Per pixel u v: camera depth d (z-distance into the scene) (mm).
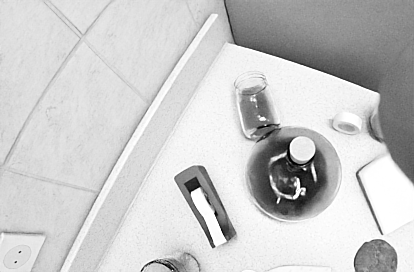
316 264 393
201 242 459
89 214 428
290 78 528
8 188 271
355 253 381
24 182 292
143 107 470
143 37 390
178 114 549
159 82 481
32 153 291
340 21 426
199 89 577
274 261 414
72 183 378
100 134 396
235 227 453
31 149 288
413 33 344
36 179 310
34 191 312
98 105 368
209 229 411
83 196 412
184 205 493
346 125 448
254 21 564
